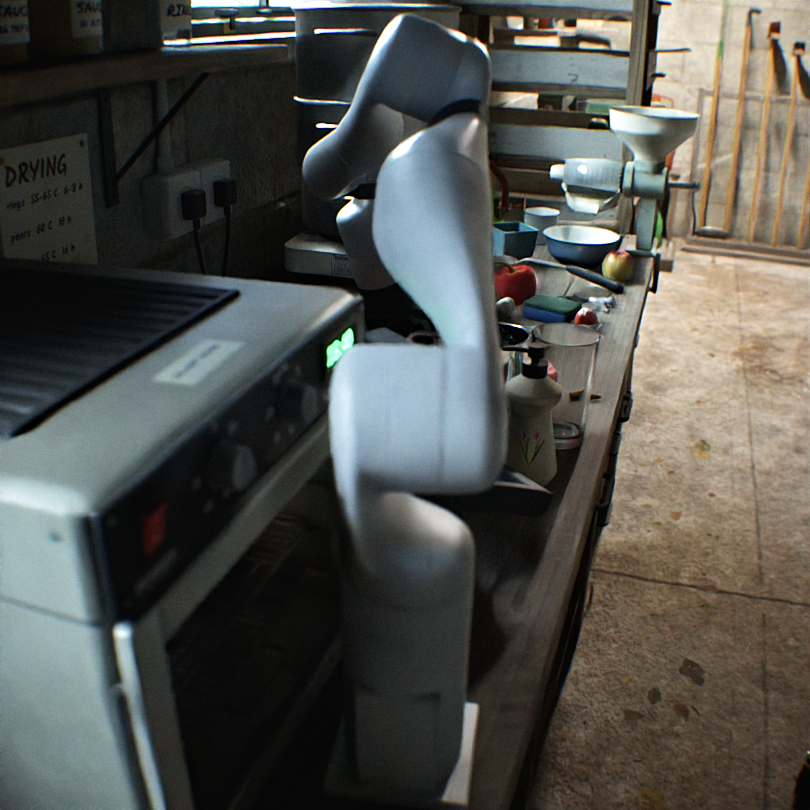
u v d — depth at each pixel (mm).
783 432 3023
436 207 618
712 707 1807
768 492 2640
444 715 616
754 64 5002
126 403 502
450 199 624
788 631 2032
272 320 634
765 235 5407
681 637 2023
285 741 654
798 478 2720
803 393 3340
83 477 423
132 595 436
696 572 2262
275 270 1480
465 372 517
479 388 514
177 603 468
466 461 514
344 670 625
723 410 3185
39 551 419
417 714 600
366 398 510
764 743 1704
